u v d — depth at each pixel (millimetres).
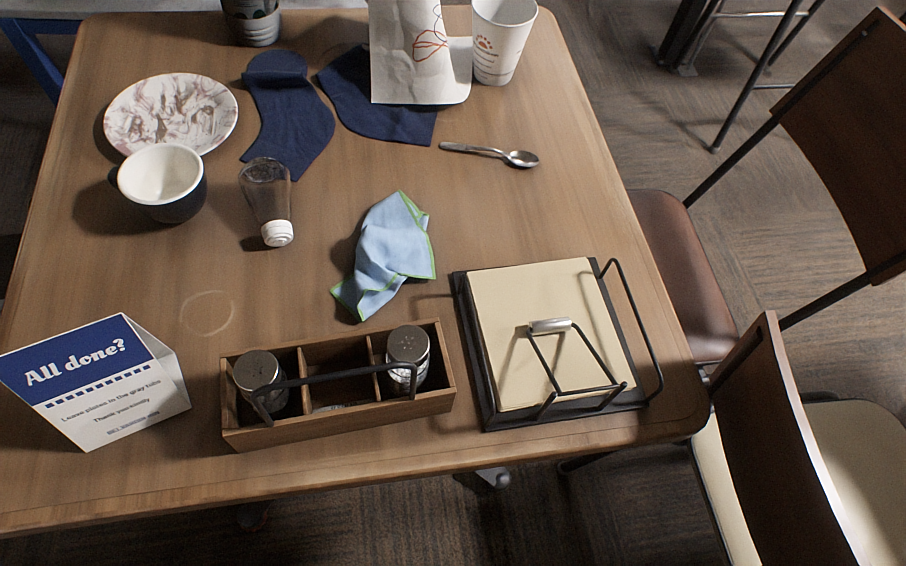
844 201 852
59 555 1125
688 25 1970
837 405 925
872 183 815
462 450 547
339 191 698
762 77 2094
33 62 987
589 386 573
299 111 760
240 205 675
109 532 1152
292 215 673
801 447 464
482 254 666
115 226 646
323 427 515
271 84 770
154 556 1136
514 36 738
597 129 793
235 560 1144
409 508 1222
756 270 1630
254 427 481
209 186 686
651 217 1084
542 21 912
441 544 1190
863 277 801
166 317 593
